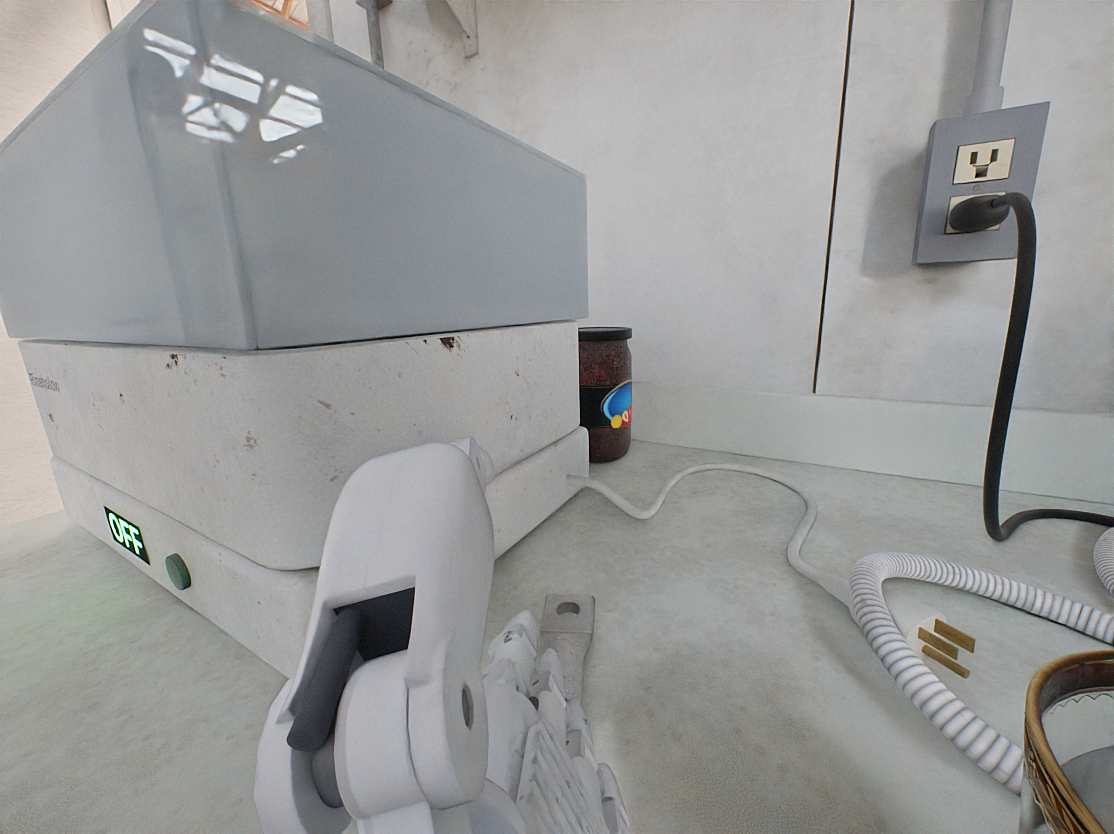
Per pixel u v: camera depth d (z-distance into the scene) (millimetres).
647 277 548
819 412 469
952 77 376
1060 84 346
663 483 431
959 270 401
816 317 467
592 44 520
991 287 393
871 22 394
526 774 62
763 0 429
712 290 513
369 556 50
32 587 300
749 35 441
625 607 267
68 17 1080
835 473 459
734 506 393
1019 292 254
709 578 293
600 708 201
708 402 526
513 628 150
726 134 471
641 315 563
